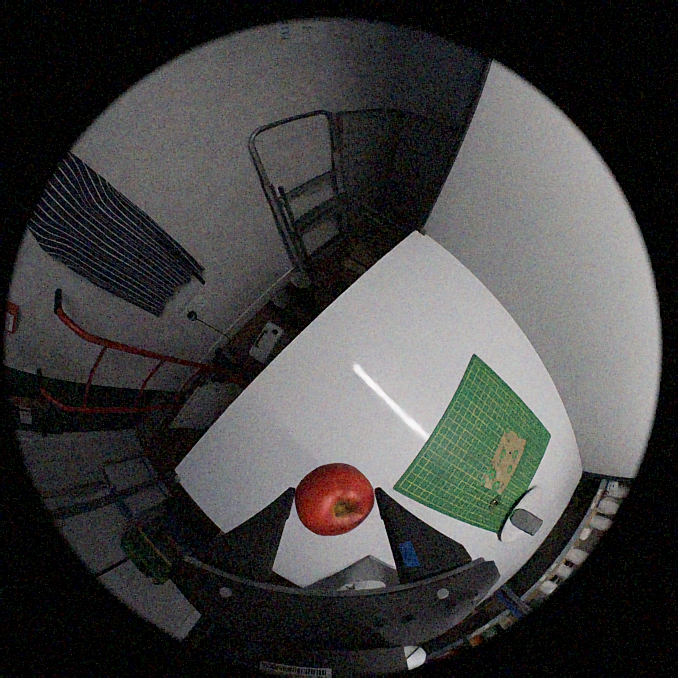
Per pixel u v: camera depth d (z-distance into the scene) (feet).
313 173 2.386
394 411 1.484
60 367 0.737
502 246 1.200
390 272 1.748
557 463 1.163
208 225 1.895
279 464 1.410
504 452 1.316
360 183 3.331
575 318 0.832
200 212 1.657
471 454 1.352
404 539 0.222
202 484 1.349
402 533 0.239
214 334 3.632
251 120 1.034
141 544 1.218
